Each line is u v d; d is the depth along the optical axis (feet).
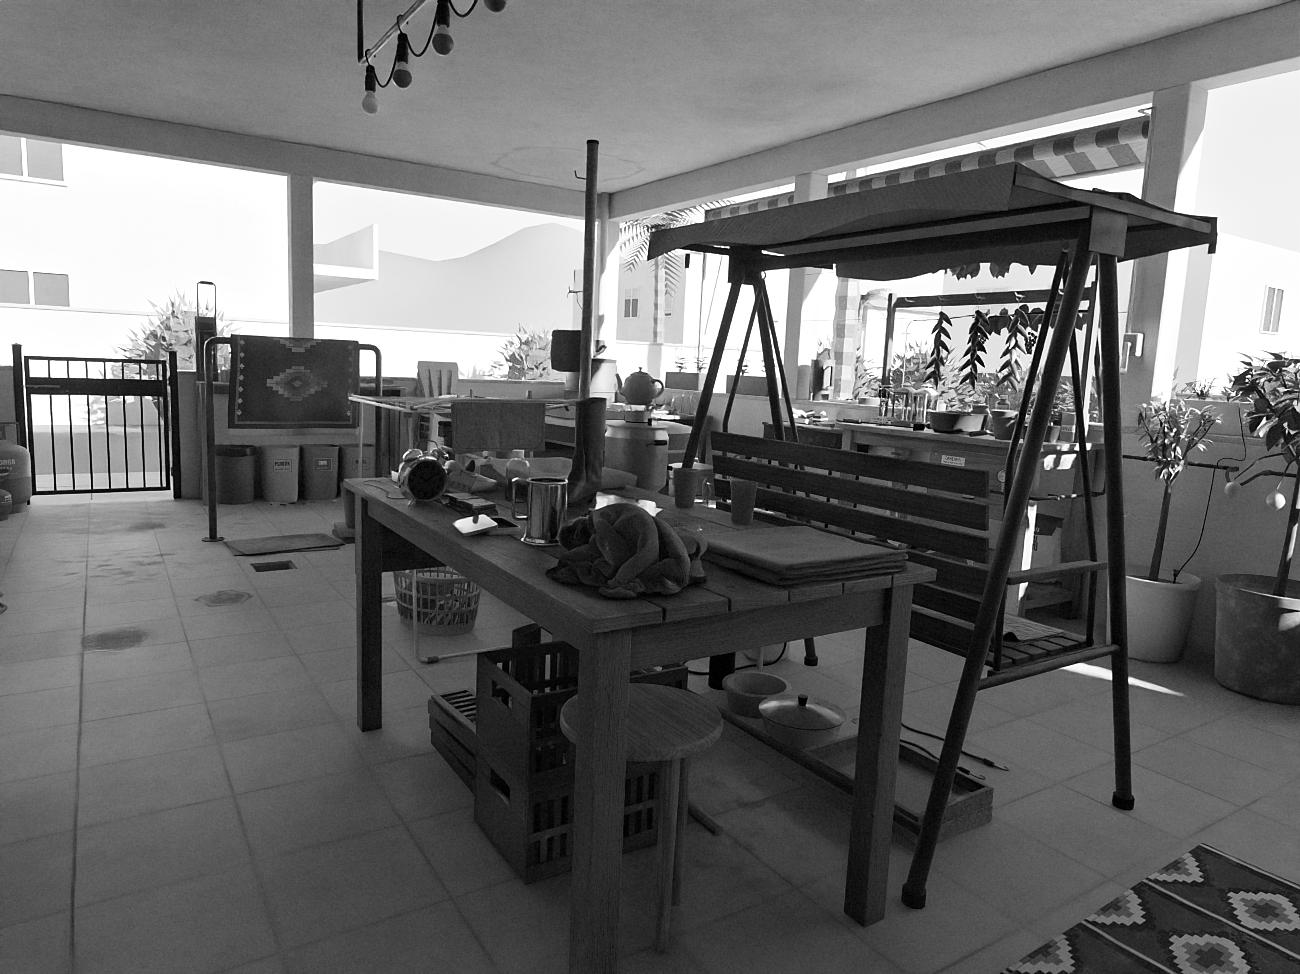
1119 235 6.093
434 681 9.623
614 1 11.653
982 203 5.446
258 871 5.993
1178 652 11.391
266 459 20.151
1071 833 6.972
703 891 5.987
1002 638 6.507
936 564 6.765
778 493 8.246
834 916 5.775
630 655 4.381
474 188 23.012
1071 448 12.408
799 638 5.035
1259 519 11.265
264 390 16.141
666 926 5.317
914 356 47.443
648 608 4.245
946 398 46.398
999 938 5.622
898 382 47.293
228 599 12.387
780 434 9.856
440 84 15.552
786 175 18.653
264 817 6.685
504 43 13.387
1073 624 13.012
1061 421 13.142
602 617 4.071
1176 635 11.301
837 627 5.201
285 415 16.389
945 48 12.804
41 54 14.866
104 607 11.769
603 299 25.154
